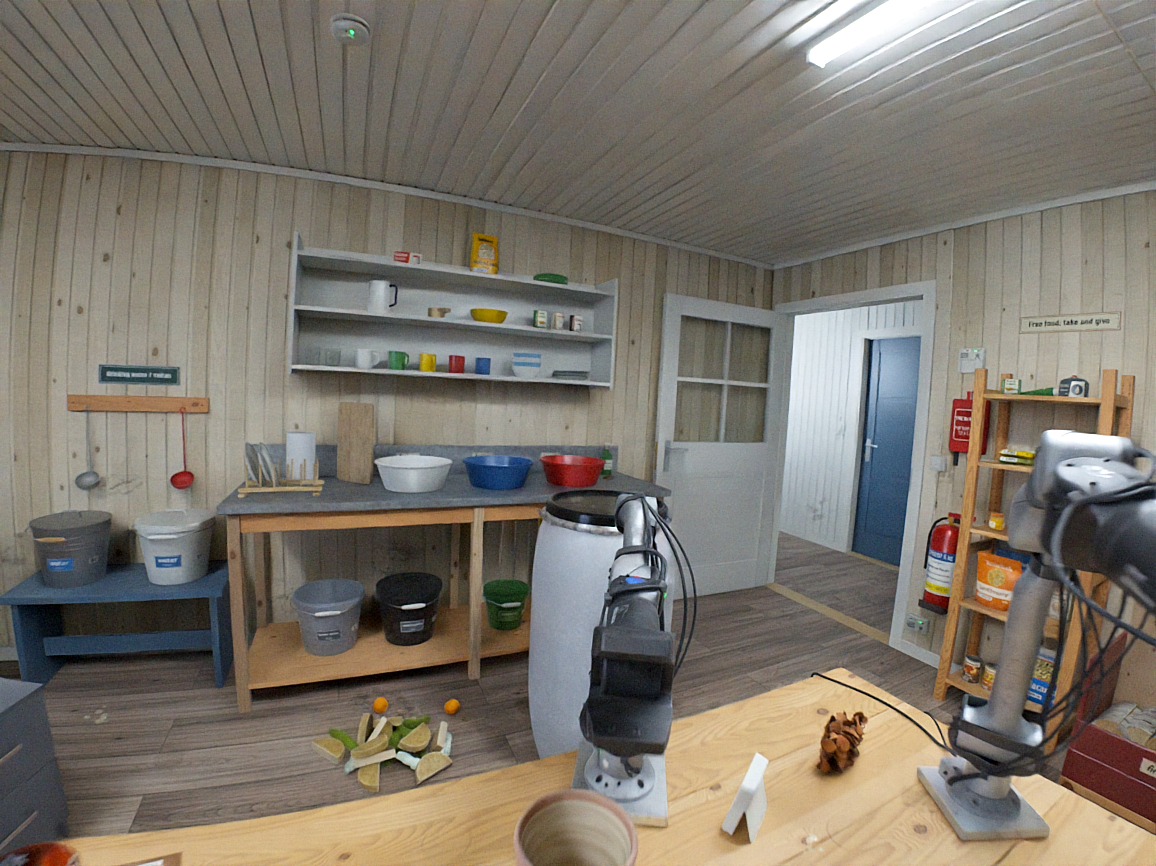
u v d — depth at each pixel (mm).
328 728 1765
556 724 1559
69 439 1893
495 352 2688
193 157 1992
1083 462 337
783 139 1786
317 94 1588
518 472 2310
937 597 2271
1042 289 2006
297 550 2346
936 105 1436
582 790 461
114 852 480
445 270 2297
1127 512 288
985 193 2001
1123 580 280
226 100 1593
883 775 728
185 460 2106
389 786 1516
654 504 900
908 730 841
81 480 1896
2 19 993
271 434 2259
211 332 2118
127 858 478
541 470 2854
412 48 1358
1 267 1700
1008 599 1922
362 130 1854
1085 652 528
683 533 3194
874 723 866
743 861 578
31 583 1672
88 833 1114
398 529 2552
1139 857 510
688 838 615
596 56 1384
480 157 2091
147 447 2038
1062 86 1206
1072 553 329
